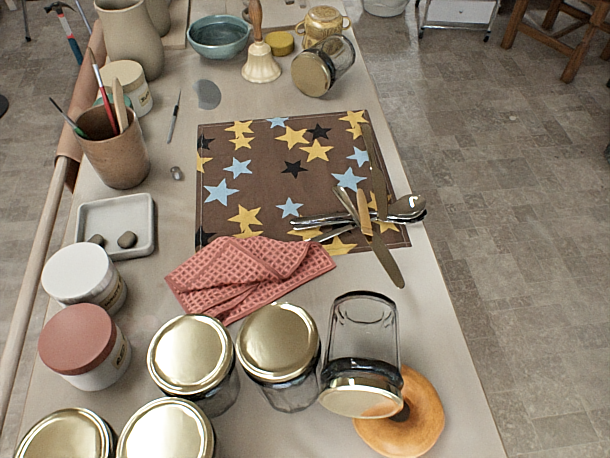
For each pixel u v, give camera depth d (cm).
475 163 195.1
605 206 180.0
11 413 133.7
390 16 270.5
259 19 82.5
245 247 62.8
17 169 195.5
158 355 44.5
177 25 101.6
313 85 84.5
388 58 243.6
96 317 51.3
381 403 44.0
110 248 65.7
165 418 40.9
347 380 42.4
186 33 91.4
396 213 68.1
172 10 105.8
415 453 46.7
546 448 126.7
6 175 193.3
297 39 99.8
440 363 55.4
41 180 191.3
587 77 232.4
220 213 69.9
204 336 45.7
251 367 43.4
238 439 50.4
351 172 74.9
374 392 42.1
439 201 182.3
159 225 68.7
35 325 150.9
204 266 62.3
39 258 70.4
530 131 207.4
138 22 81.5
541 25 263.6
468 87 227.7
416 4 274.6
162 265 64.4
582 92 224.8
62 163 82.7
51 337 49.9
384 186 71.2
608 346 144.7
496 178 189.7
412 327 58.3
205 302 58.9
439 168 193.5
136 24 81.4
